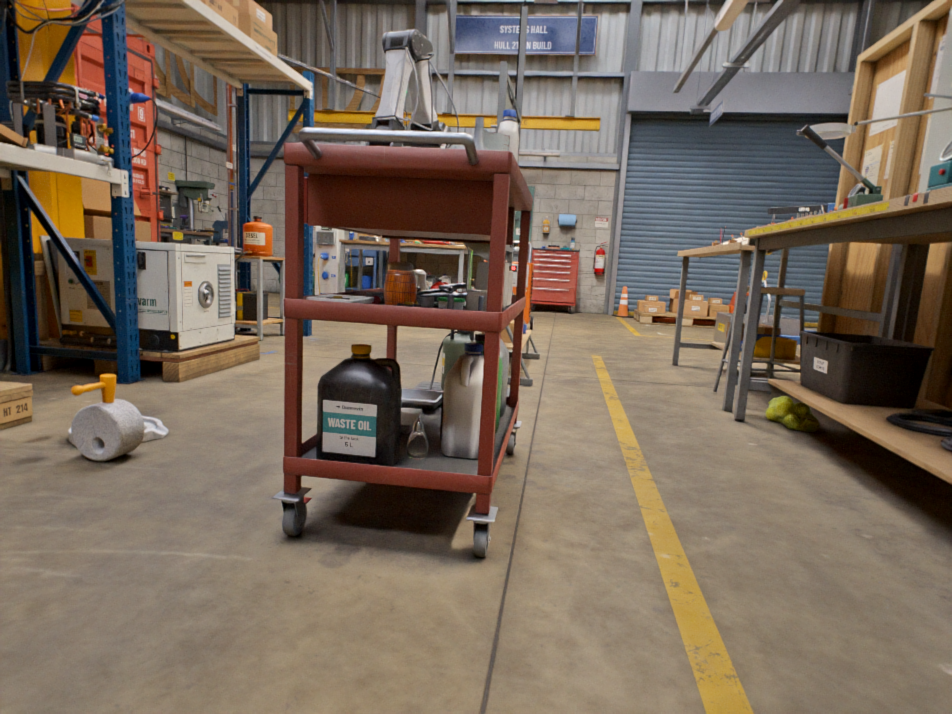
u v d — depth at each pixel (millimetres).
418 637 1091
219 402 2683
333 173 1399
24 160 2321
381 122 1592
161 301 3023
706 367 4522
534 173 9325
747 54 6216
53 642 1033
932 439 1863
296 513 1429
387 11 9472
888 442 1796
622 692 981
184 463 1904
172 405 2590
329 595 1210
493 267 1279
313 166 1307
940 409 2227
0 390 2118
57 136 2669
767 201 8905
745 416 2986
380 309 1321
